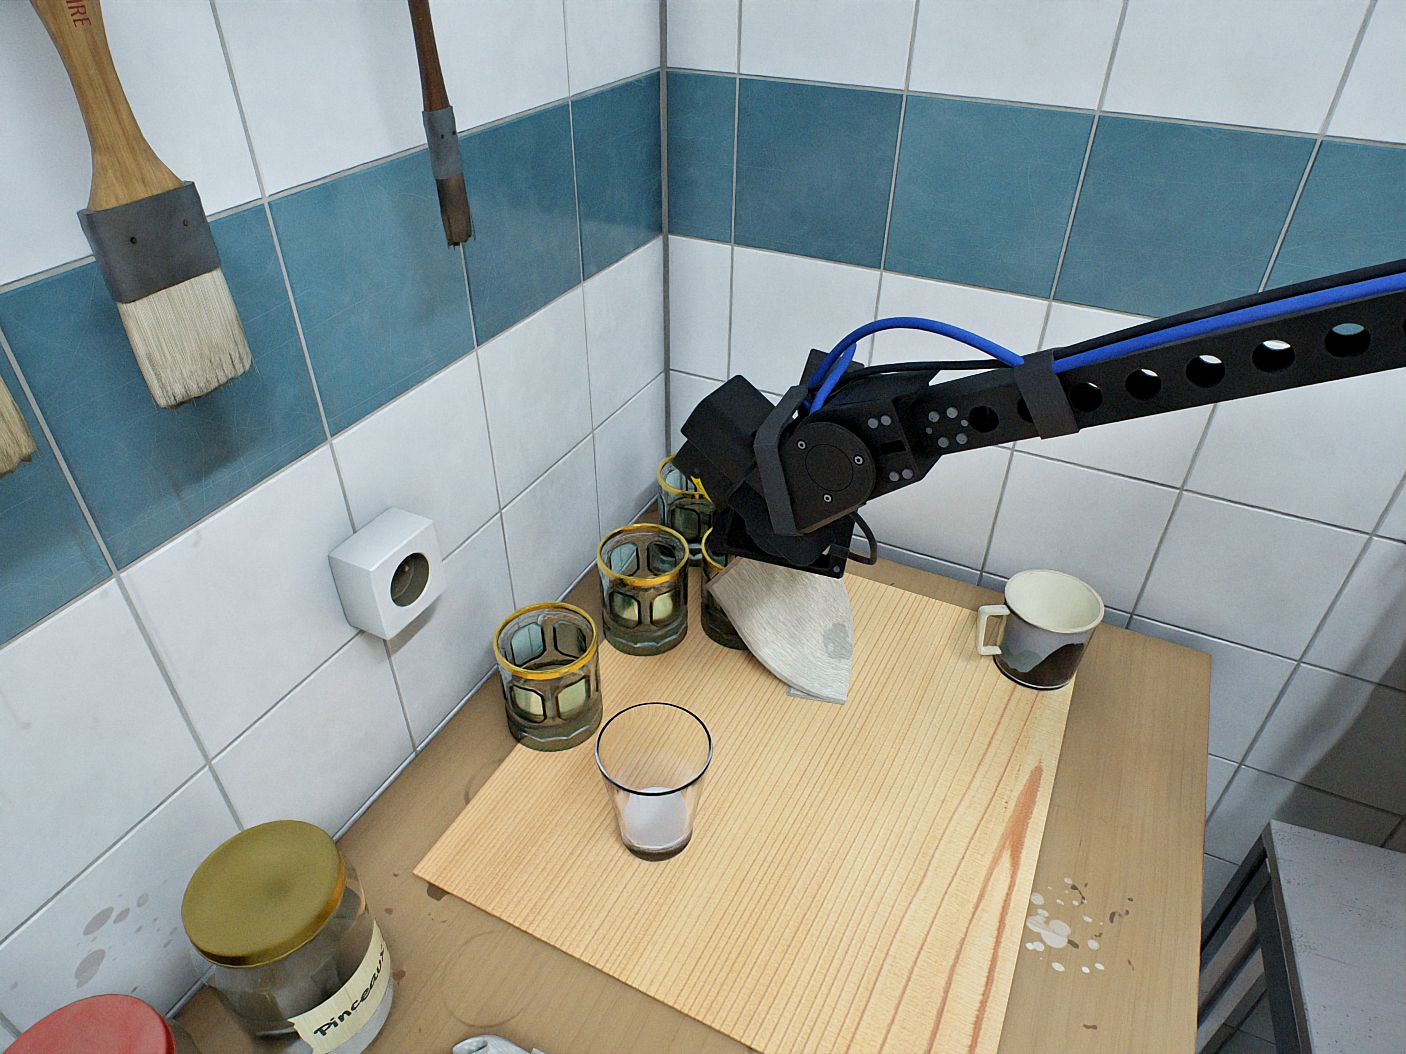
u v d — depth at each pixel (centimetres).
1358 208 62.9
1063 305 75.7
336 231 52.2
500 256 66.6
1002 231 74.7
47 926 47.1
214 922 47.2
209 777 54.7
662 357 96.3
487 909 62.9
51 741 44.6
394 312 58.3
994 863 66.2
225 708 54.3
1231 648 85.6
